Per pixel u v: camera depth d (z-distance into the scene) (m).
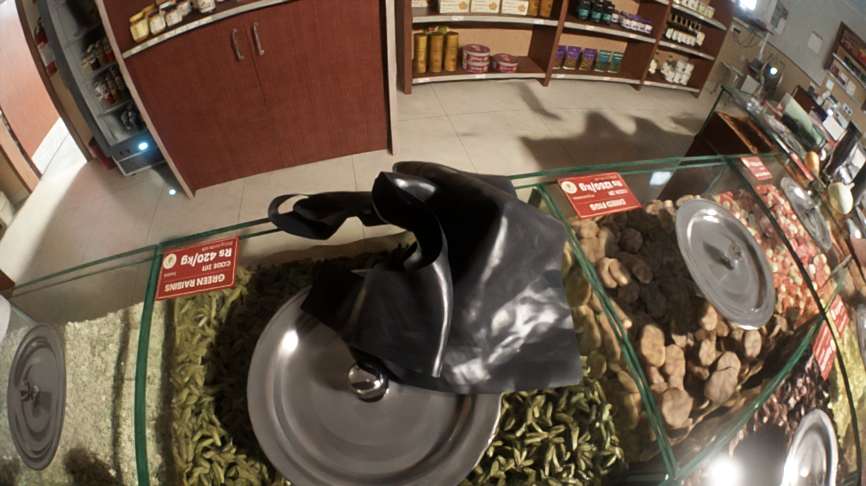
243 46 1.079
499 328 0.236
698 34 2.053
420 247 0.214
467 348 0.222
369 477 0.189
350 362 0.239
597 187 0.345
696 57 2.409
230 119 1.324
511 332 0.242
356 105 1.480
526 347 0.239
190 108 1.198
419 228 0.284
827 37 1.325
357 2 1.082
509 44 2.252
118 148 1.416
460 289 0.219
